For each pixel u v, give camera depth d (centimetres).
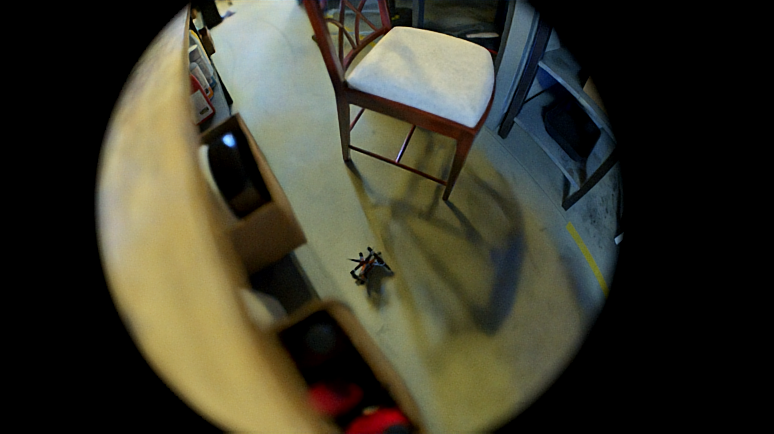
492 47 128.5
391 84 68.9
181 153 21.5
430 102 66.4
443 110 66.2
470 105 63.3
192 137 25.7
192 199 18.9
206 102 79.5
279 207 43.3
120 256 16.9
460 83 65.5
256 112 137.6
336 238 101.0
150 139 23.6
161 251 16.9
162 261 16.5
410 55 72.4
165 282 15.7
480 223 98.6
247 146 64.2
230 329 14.2
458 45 75.5
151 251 17.0
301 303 54.7
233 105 144.0
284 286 56.6
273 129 129.6
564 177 104.3
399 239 98.8
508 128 108.4
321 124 127.7
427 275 91.9
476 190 105.2
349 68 148.3
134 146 23.8
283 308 54.3
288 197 110.6
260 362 13.6
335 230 102.4
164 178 20.3
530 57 79.1
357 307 88.9
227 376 12.6
